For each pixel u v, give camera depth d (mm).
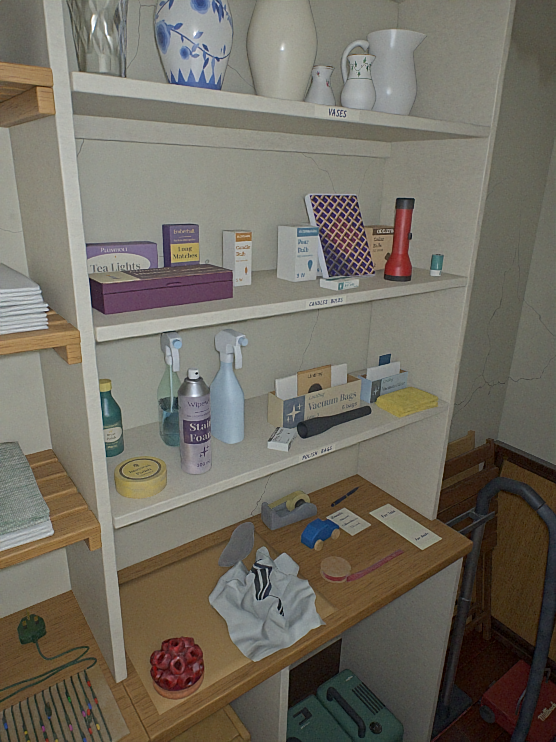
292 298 954
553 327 1910
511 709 1775
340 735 1553
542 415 2005
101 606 948
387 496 1567
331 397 1218
